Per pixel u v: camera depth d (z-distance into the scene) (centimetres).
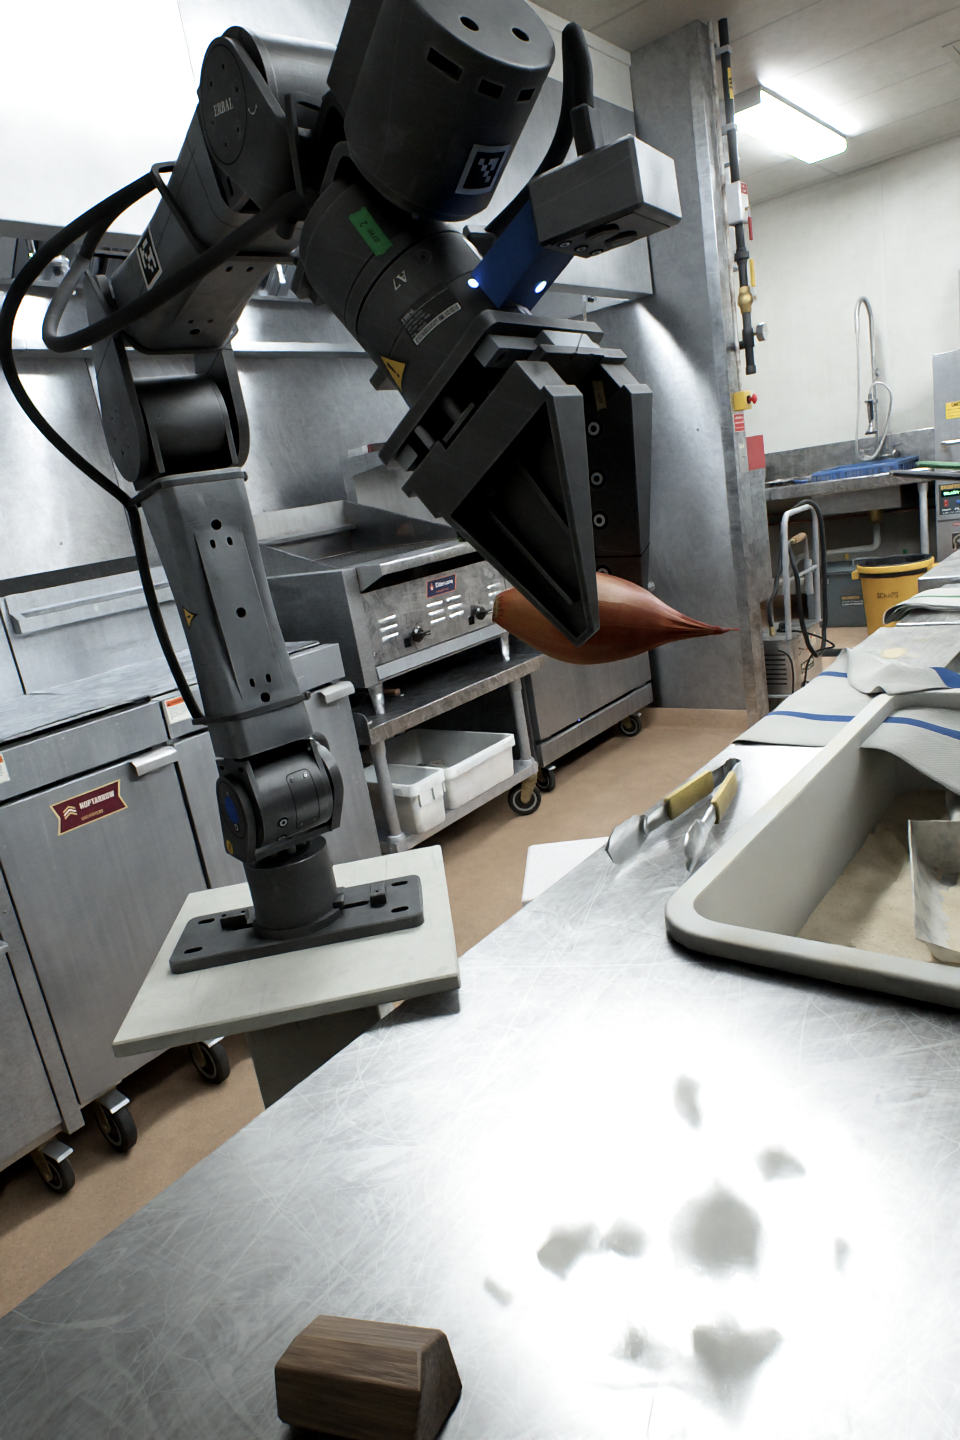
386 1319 37.2
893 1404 30.8
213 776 198.2
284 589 276.4
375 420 401.9
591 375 37.7
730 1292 35.9
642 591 37.7
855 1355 32.6
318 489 377.9
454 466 34.0
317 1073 54.3
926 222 533.3
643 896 69.4
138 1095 207.5
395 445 34.9
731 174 336.0
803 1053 48.9
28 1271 161.5
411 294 34.9
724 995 55.2
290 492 366.5
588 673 367.6
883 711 99.6
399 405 413.3
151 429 56.7
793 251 581.8
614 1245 38.9
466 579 302.0
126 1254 43.0
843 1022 50.9
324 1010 58.5
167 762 186.3
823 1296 35.0
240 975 63.4
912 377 562.2
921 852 87.7
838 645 518.8
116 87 183.3
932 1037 48.4
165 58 191.4
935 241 533.4
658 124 339.0
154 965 67.1
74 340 41.5
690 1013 54.0
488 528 36.2
